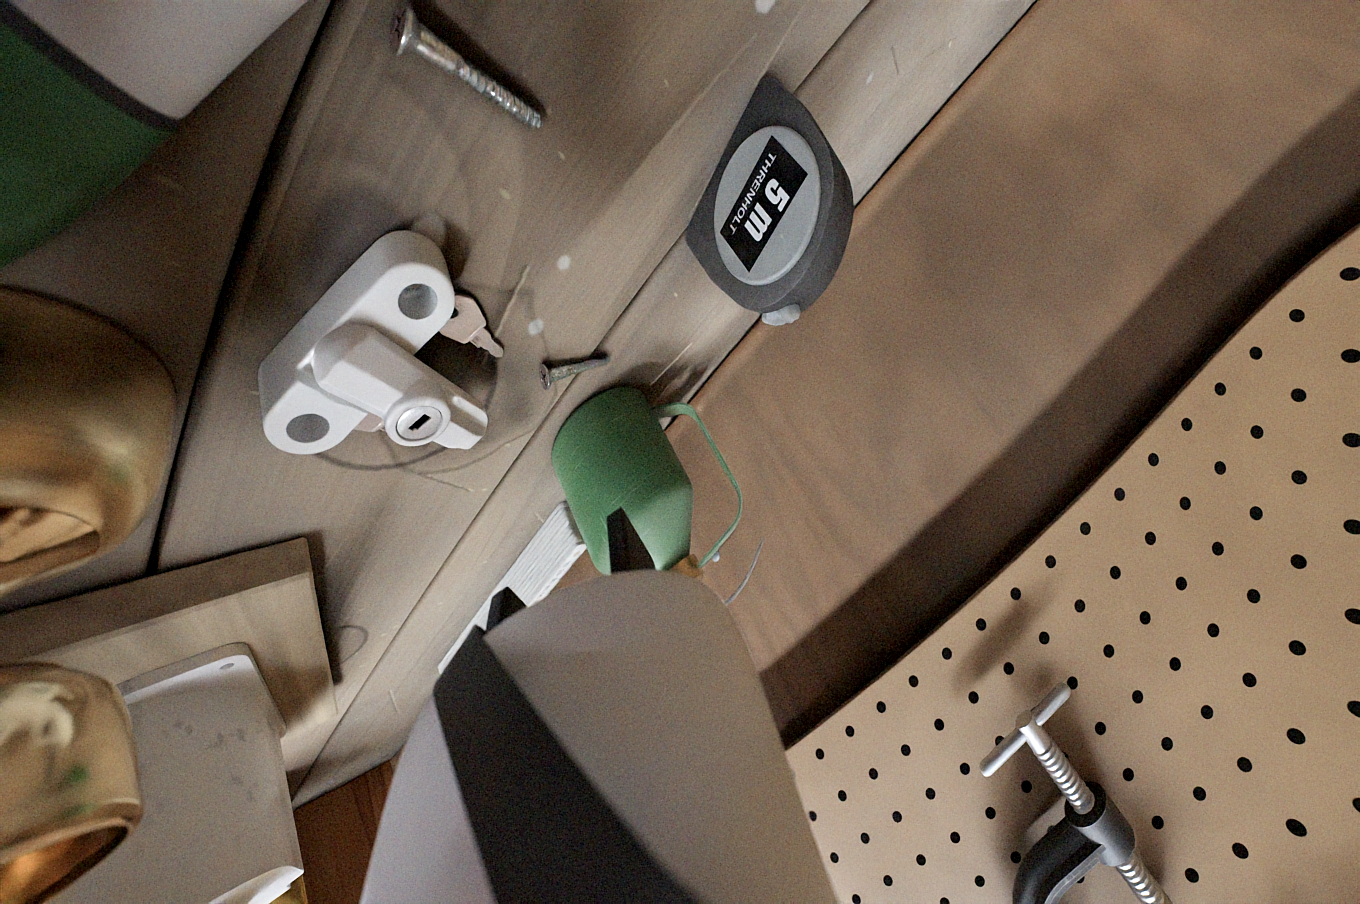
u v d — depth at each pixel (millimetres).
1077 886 173
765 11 132
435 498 198
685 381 298
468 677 52
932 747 212
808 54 158
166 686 121
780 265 151
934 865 204
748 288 165
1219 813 151
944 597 235
